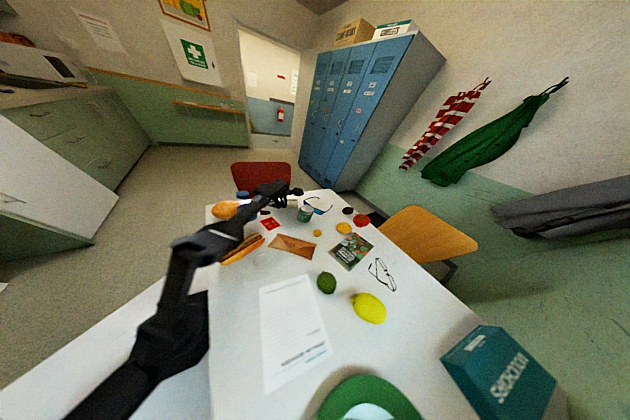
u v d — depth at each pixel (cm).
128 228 105.0
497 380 28.6
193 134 235.3
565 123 74.1
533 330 50.5
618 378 32.4
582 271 62.8
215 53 176.9
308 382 26.6
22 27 121.0
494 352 32.4
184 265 24.2
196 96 200.5
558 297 57.2
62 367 30.3
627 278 51.0
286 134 457.3
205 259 25.9
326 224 63.8
